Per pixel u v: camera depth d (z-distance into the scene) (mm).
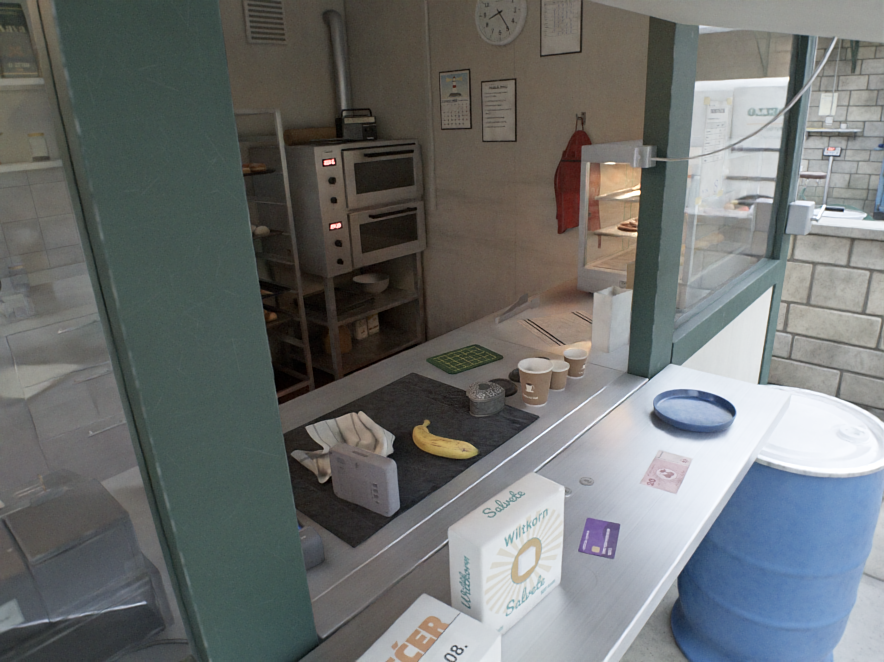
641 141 2091
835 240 2920
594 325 1604
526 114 2952
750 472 1380
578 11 2610
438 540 914
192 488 565
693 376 1430
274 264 3470
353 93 3746
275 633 683
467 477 1072
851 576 1393
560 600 787
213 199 523
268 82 3314
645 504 973
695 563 1589
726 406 1260
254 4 3128
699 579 1577
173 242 503
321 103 3607
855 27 772
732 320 1902
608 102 2649
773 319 2412
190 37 477
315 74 3532
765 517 1369
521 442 1179
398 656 616
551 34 2730
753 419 1219
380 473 939
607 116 2672
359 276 3887
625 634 730
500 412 1295
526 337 1732
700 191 1526
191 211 510
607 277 2027
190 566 579
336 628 761
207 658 622
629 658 1698
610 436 1184
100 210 454
